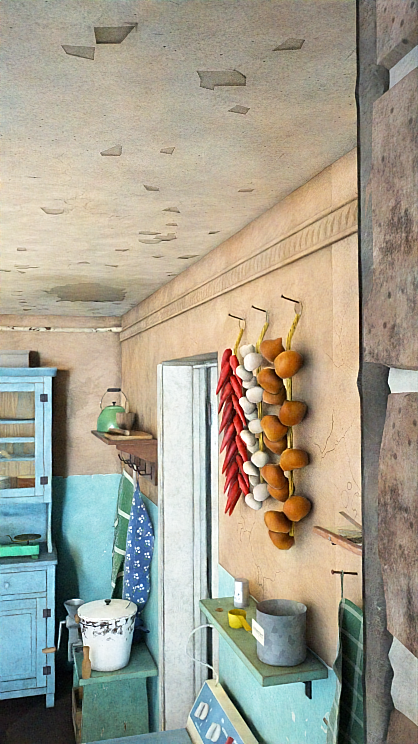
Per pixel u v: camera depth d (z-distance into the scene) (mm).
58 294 3278
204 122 1140
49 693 3712
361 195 163
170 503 2995
